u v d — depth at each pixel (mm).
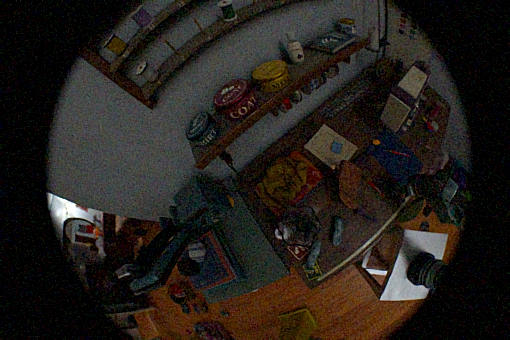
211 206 401
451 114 359
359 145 503
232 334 884
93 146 218
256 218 587
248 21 239
